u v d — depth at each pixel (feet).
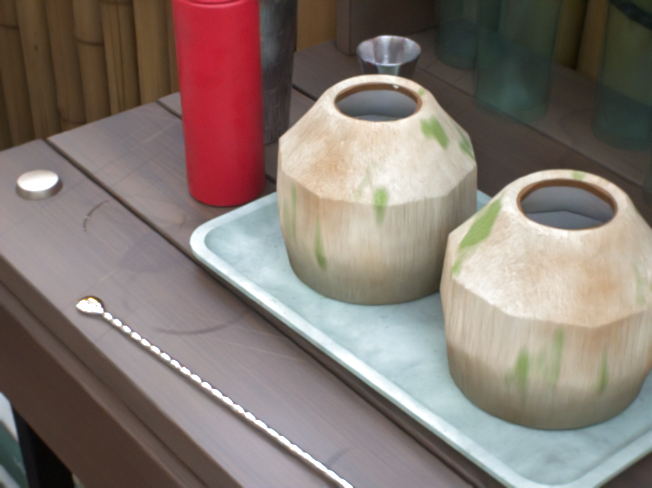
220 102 2.646
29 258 2.663
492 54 3.412
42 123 6.734
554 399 2.142
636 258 2.065
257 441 2.212
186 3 2.526
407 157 2.324
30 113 6.974
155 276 2.608
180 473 2.300
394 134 2.319
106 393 2.478
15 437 4.521
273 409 2.279
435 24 3.547
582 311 2.031
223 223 2.663
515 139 3.044
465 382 2.241
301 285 2.558
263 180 2.843
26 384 2.811
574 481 2.050
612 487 2.118
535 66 3.354
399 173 2.322
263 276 2.584
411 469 2.154
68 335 2.523
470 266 2.117
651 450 2.123
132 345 2.428
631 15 3.163
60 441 2.778
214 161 2.739
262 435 2.224
